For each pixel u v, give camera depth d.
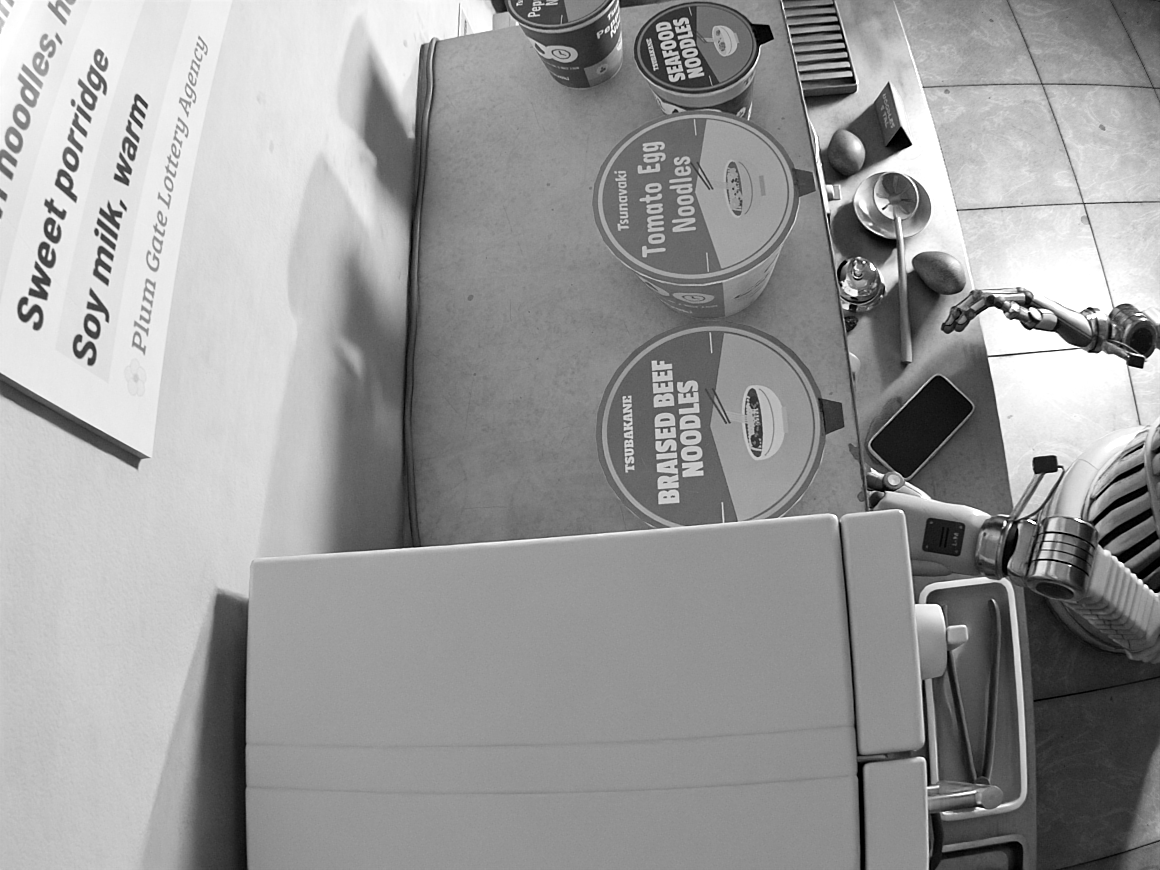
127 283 0.423
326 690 0.463
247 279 0.553
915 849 0.382
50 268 0.366
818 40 1.481
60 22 0.362
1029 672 1.143
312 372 0.631
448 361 0.800
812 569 0.430
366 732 0.452
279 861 0.440
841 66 1.455
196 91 0.488
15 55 0.333
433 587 0.467
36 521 0.355
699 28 0.726
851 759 0.400
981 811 1.084
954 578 1.205
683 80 0.712
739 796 0.406
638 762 0.420
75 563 0.378
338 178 0.696
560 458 0.753
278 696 0.467
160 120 0.453
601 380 0.765
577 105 0.853
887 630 0.415
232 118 0.541
